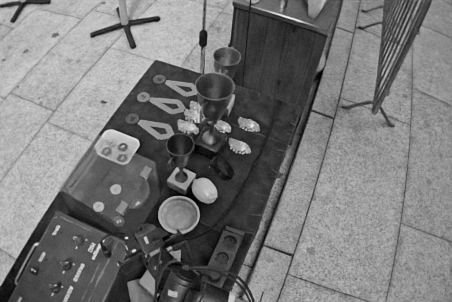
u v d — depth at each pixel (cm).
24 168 205.0
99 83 247.1
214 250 104.6
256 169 125.7
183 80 147.8
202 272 98.7
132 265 74.0
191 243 109.5
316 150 212.0
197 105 138.6
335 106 232.9
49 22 288.1
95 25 285.2
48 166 207.1
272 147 131.3
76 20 289.4
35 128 222.5
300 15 153.1
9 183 198.4
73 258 94.5
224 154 128.5
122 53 265.6
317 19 152.4
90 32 279.7
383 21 271.8
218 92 112.8
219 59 125.5
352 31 283.5
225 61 126.7
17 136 218.2
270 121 138.0
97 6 301.8
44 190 197.9
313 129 220.8
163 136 131.2
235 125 136.0
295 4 158.1
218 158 118.4
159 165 124.5
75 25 285.8
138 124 133.9
